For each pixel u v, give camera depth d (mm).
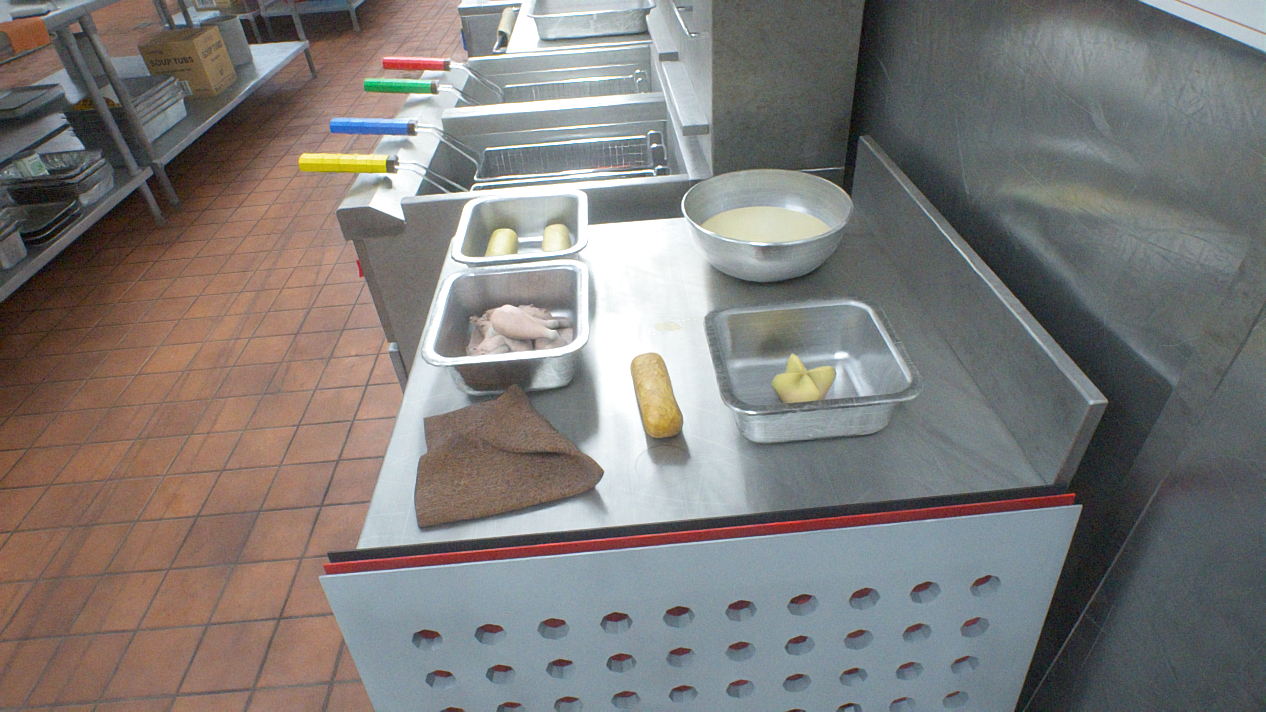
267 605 1541
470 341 777
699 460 623
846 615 578
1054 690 665
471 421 670
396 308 1153
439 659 573
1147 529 524
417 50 5393
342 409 2058
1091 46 538
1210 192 441
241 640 1476
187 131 3392
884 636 595
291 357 2278
